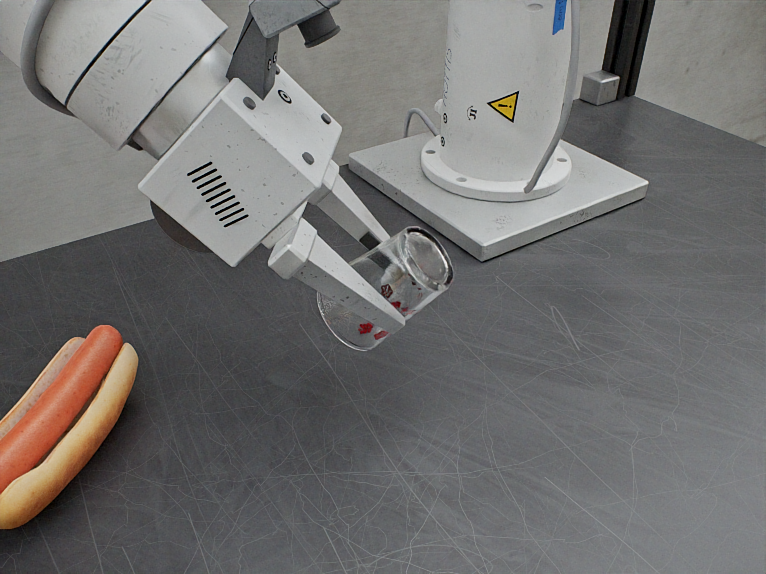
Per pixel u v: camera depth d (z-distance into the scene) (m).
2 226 0.752
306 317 0.477
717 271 0.528
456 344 0.457
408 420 0.404
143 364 0.438
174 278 0.512
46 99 0.321
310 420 0.403
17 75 0.690
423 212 0.573
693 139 0.716
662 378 0.434
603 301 0.496
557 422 0.404
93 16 0.288
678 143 0.708
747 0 1.277
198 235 0.334
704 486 0.369
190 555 0.333
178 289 0.501
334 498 0.360
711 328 0.474
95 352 0.392
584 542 0.341
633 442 0.393
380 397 0.418
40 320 0.471
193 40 0.303
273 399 0.416
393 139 0.986
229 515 0.351
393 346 0.455
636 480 0.372
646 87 1.239
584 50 1.108
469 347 0.455
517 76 0.531
